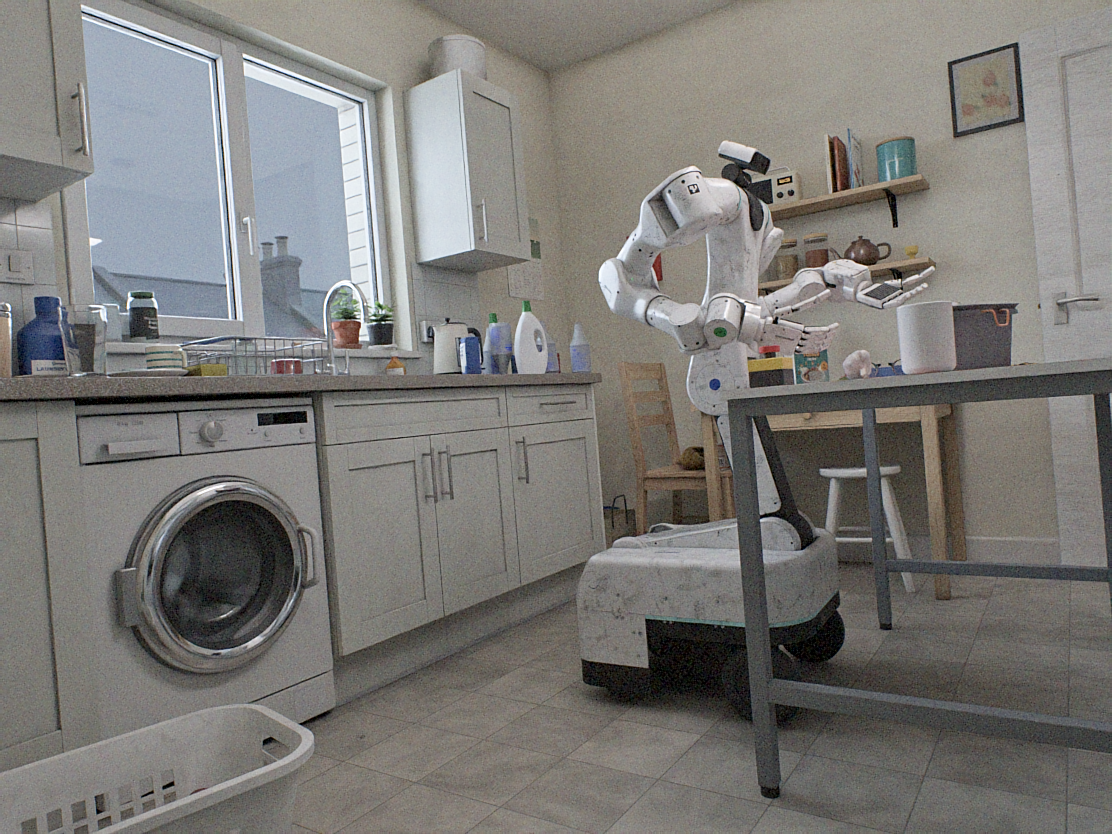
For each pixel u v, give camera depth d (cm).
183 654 166.9
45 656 147.1
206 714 140.7
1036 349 294.3
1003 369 119.1
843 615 256.2
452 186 307.1
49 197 206.1
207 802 108.0
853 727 171.4
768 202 336.1
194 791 131.3
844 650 222.0
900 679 197.0
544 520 285.6
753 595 144.2
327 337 268.0
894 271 312.5
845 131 329.8
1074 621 231.3
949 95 307.0
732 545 192.8
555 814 144.7
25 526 145.8
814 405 136.4
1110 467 204.1
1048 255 277.0
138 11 236.7
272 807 117.1
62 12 181.4
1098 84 267.0
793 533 185.5
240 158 262.8
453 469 246.2
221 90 260.8
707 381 193.1
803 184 340.8
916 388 127.0
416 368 315.7
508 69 384.8
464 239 304.9
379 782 163.3
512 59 388.3
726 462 323.0
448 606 238.9
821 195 336.7
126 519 163.4
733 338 172.6
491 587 256.6
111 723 158.2
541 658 236.7
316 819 149.9
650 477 334.0
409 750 178.0
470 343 273.2
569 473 301.7
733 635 177.1
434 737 184.2
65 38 181.5
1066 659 201.5
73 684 150.1
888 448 325.8
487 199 312.5
